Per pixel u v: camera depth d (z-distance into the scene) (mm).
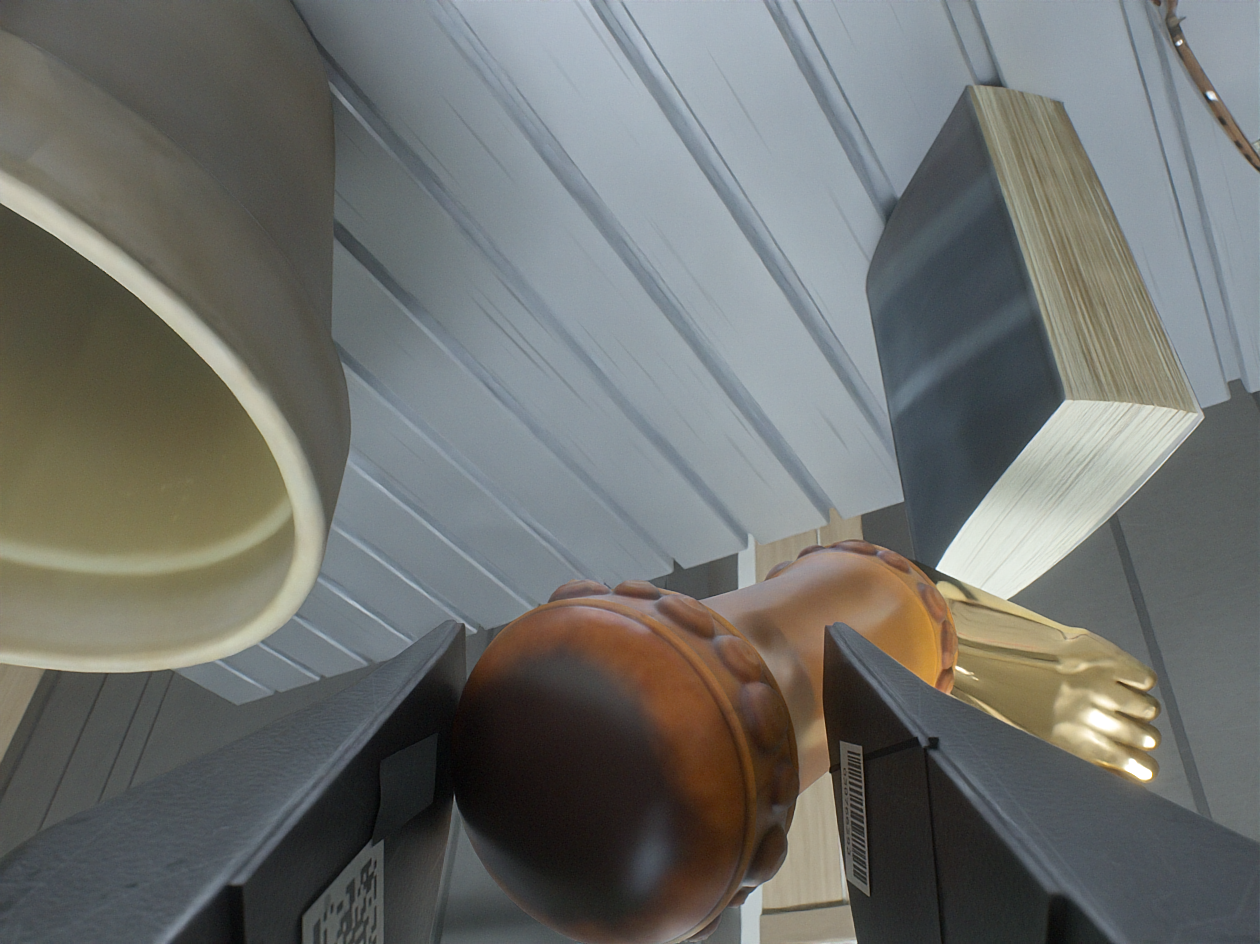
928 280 389
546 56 395
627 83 402
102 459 403
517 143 426
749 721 114
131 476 400
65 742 1217
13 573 378
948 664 193
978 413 329
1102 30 372
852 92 398
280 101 325
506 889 122
